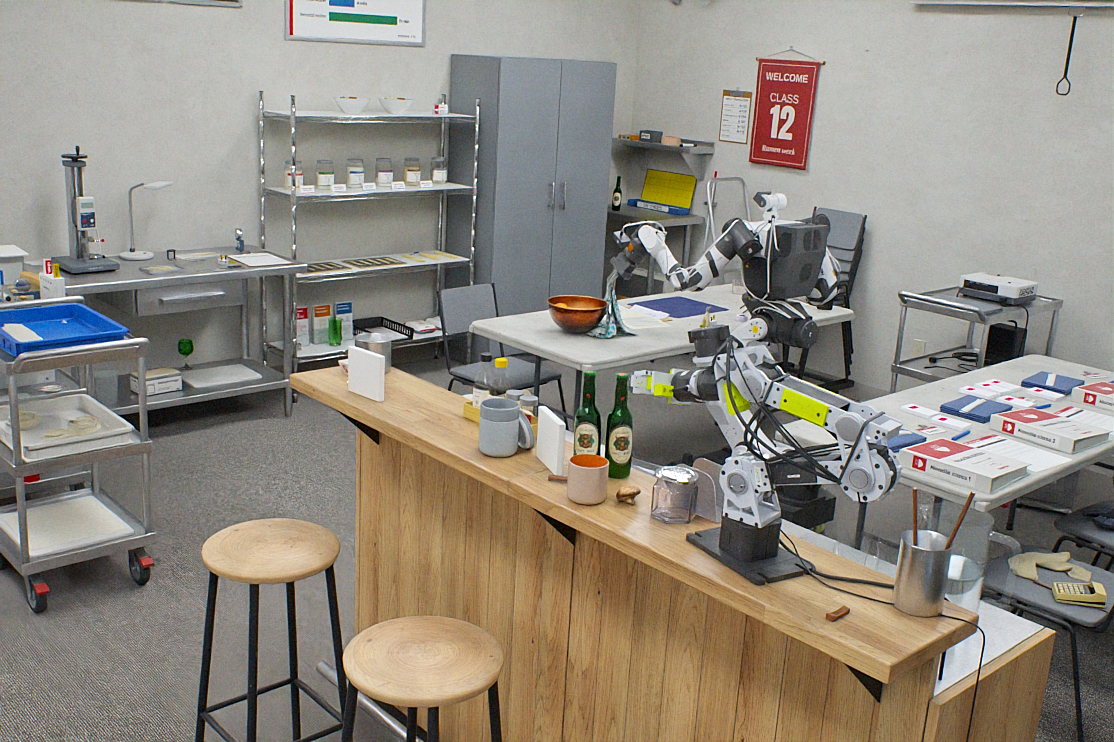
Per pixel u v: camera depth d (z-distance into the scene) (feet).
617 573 7.999
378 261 21.077
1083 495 17.786
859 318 21.886
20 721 10.553
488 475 7.862
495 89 21.051
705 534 6.929
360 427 9.932
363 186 20.153
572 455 8.233
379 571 10.406
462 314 17.628
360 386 9.298
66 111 17.475
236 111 19.306
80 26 17.320
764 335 15.258
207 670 9.206
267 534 9.055
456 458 8.117
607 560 8.059
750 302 15.409
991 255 19.732
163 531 14.661
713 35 23.544
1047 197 18.868
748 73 23.021
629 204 25.251
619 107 25.241
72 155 17.064
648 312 17.378
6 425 13.072
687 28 24.029
